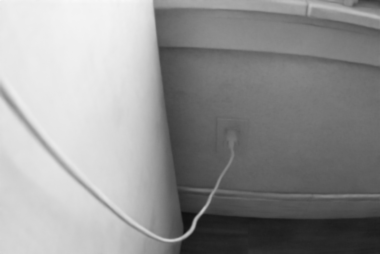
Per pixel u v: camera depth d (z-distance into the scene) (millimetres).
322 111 583
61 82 190
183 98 617
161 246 562
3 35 124
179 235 804
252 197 821
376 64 460
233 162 741
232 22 463
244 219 902
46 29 163
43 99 170
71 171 159
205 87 588
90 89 237
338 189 771
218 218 911
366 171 700
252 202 840
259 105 600
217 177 796
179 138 706
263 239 845
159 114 489
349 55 462
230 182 805
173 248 712
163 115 519
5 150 135
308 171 728
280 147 679
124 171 335
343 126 602
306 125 618
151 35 404
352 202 789
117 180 313
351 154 661
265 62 526
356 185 748
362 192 770
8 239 132
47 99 175
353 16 386
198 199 865
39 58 161
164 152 547
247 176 775
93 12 224
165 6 433
